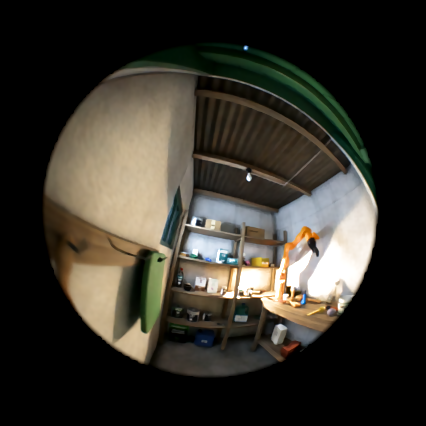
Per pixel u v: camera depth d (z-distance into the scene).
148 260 0.355
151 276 0.356
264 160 0.934
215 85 0.408
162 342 0.587
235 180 1.353
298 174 0.941
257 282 1.351
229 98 0.439
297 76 0.077
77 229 0.092
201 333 0.803
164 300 0.898
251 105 0.449
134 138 0.208
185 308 1.077
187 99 0.393
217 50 0.073
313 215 0.994
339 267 0.462
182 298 1.138
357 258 0.297
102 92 0.054
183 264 1.347
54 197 0.050
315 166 0.741
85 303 0.077
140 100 0.152
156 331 0.567
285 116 0.439
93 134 0.091
